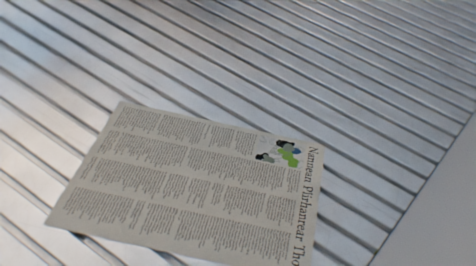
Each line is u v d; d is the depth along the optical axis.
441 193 0.441
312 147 0.582
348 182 0.564
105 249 0.446
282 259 0.465
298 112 0.625
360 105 0.664
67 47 0.644
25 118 0.556
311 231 0.494
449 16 0.884
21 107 0.553
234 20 0.758
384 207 0.533
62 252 0.435
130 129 0.555
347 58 0.732
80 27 0.680
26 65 0.605
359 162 0.582
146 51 0.665
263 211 0.502
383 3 0.879
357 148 0.594
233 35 0.727
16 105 0.554
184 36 0.705
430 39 0.813
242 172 0.536
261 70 0.685
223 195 0.509
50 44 0.642
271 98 0.636
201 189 0.510
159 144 0.546
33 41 0.658
